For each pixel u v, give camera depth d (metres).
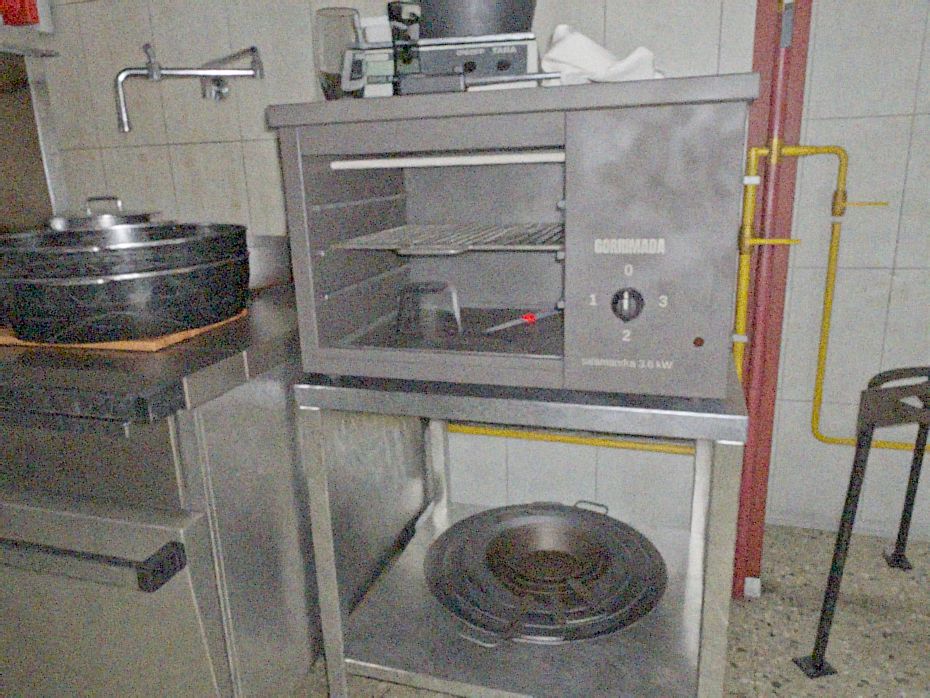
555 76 0.952
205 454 0.972
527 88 0.925
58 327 1.043
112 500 1.031
